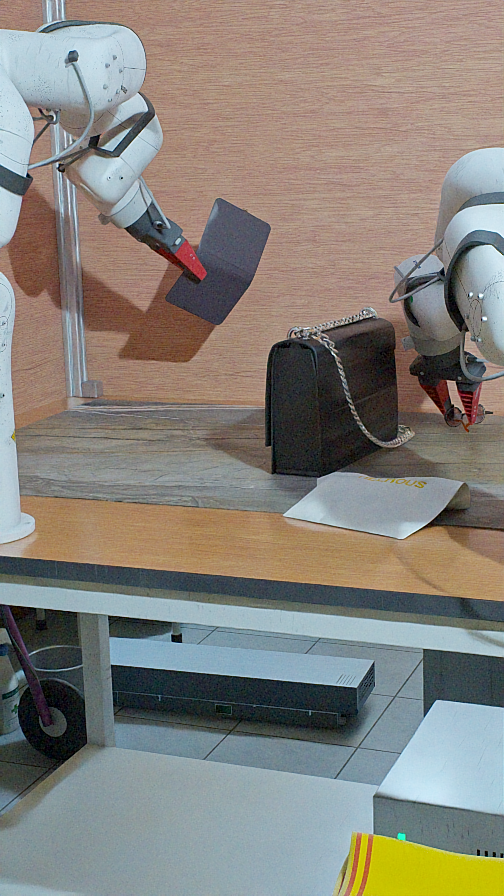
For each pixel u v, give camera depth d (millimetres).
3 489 1575
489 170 1460
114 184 1943
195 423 2200
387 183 2219
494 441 1998
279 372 1812
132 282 2424
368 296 2270
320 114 2236
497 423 2122
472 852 1768
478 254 1296
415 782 1839
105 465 1929
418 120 2180
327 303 2298
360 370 1893
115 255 2425
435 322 1861
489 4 2104
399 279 1935
